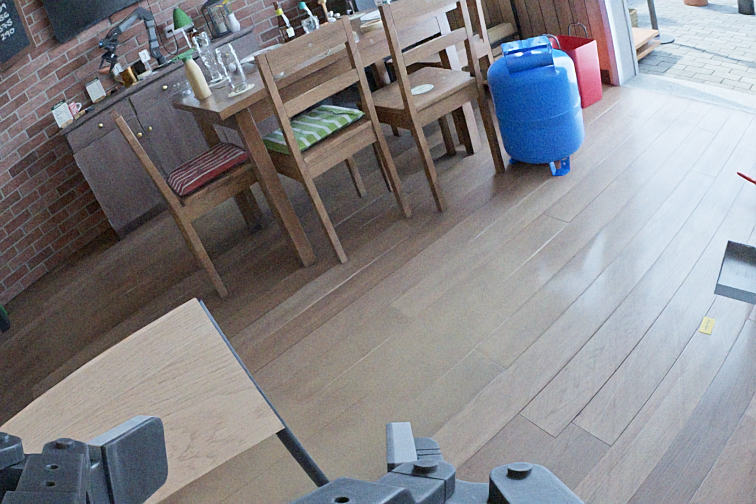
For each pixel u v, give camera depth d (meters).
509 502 0.078
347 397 1.492
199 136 3.246
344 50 1.894
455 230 2.019
